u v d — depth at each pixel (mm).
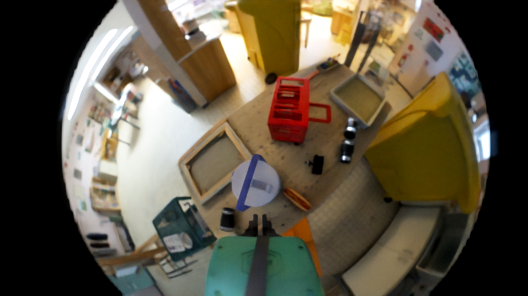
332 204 1167
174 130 1632
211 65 1243
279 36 1064
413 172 567
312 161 585
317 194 533
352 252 925
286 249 94
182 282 742
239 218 519
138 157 1554
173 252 441
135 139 1729
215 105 1692
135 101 2013
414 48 756
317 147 605
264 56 1261
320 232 1076
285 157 600
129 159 1573
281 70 1599
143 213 1174
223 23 3489
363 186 1187
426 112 320
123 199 1243
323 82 742
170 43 636
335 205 1159
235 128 671
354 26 1617
